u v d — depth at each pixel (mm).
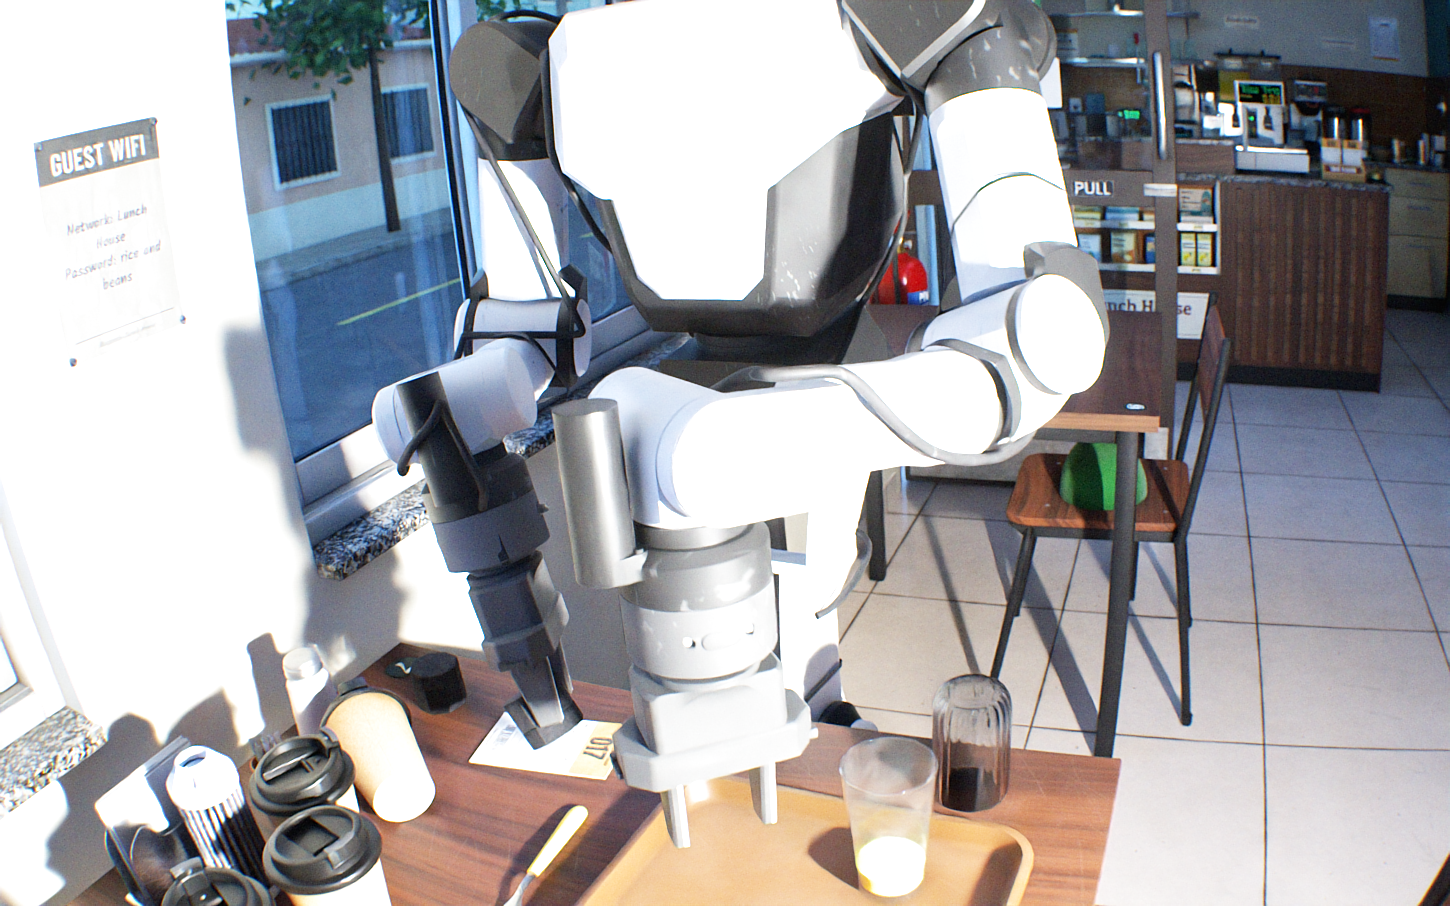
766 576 560
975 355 630
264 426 987
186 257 869
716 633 541
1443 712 1820
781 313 834
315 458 1160
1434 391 3788
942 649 2413
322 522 1125
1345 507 2854
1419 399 3710
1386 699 1917
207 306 902
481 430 747
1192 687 2114
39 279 708
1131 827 1720
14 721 718
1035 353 619
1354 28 5147
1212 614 2394
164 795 716
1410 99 5142
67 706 779
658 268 843
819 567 915
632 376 574
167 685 864
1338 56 5264
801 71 723
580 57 775
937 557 2879
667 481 501
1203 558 2679
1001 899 676
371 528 1150
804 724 607
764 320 846
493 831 804
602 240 927
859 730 910
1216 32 5549
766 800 622
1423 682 1940
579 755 903
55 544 741
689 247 821
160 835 690
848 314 971
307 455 1154
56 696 769
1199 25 5578
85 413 770
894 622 2560
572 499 519
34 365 712
